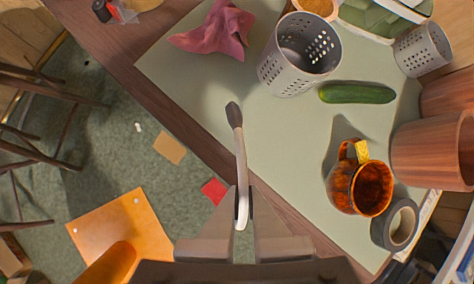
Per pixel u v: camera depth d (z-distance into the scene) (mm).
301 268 71
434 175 304
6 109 931
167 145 1118
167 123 401
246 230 1133
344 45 447
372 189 378
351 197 310
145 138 1113
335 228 417
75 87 1086
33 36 825
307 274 68
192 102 405
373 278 423
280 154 415
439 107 381
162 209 1098
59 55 1082
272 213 126
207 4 421
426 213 710
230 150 407
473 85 275
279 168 413
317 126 426
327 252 415
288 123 421
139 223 1068
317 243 414
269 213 126
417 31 370
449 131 269
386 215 386
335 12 345
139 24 407
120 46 400
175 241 1092
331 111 432
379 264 424
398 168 400
